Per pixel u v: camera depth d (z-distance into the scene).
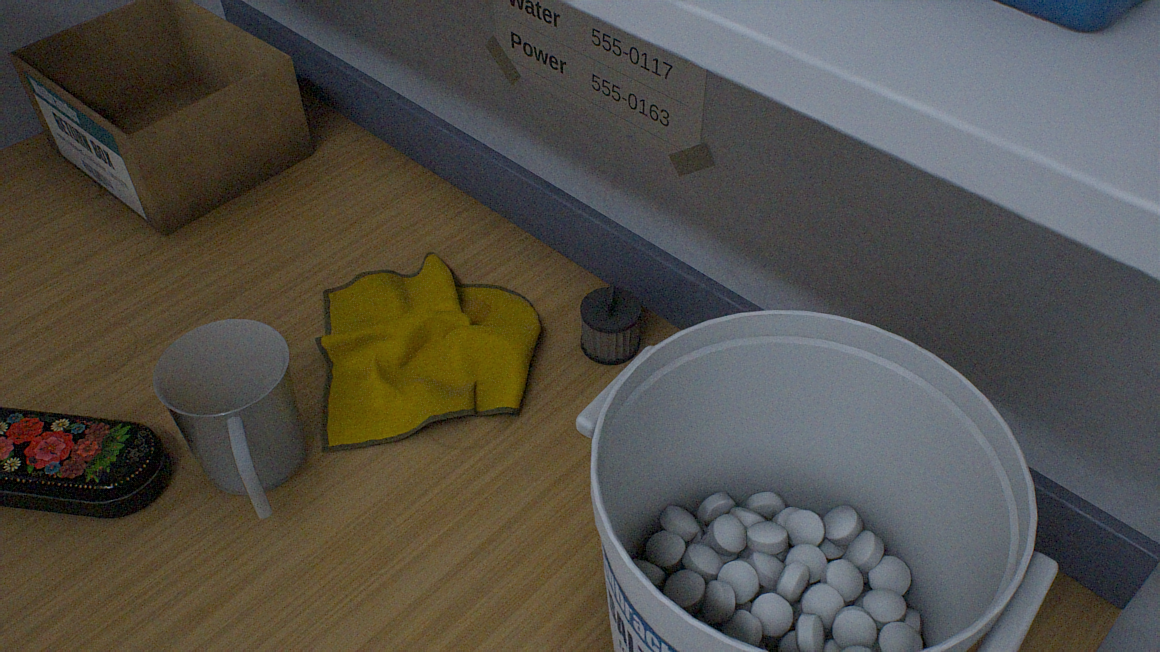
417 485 0.705
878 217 0.640
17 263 0.870
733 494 0.659
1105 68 0.278
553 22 0.757
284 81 0.909
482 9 0.813
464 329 0.773
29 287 0.848
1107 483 0.624
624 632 0.520
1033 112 0.263
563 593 0.646
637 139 0.764
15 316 0.824
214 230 0.899
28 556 0.667
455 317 0.784
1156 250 0.241
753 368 0.584
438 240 0.888
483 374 0.770
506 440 0.732
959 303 0.631
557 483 0.706
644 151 0.765
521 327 0.807
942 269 0.626
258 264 0.867
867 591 0.614
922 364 0.543
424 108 0.925
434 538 0.675
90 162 0.920
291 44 1.019
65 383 0.773
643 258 0.792
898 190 0.617
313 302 0.834
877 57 0.282
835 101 0.284
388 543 0.672
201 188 0.896
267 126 0.919
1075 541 0.631
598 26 0.725
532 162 0.878
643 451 0.579
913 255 0.636
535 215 0.869
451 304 0.796
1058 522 0.633
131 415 0.751
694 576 0.600
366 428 0.738
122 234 0.896
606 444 0.520
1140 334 0.554
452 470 0.714
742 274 0.761
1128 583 0.619
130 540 0.675
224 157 0.899
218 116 0.874
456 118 0.926
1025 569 0.446
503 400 0.744
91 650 0.621
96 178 0.934
